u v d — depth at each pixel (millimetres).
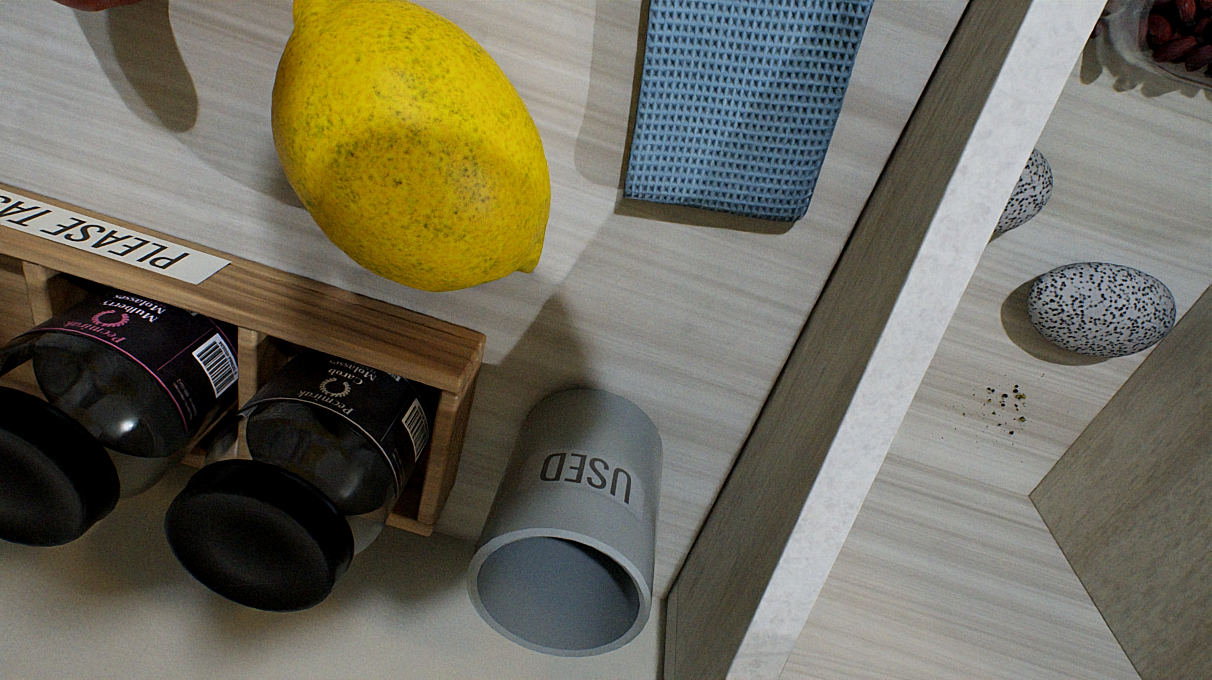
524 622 254
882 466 483
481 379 297
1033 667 364
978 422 480
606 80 229
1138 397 437
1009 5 182
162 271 255
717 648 254
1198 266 408
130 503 316
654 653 330
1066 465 479
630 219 252
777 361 275
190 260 266
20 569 279
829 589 368
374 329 264
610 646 243
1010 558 437
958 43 207
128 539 302
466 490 331
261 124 251
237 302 253
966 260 191
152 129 257
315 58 178
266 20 232
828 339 239
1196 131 372
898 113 223
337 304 271
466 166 184
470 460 321
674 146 226
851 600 366
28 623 264
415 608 313
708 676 254
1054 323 409
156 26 237
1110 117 373
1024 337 443
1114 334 403
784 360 275
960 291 193
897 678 332
